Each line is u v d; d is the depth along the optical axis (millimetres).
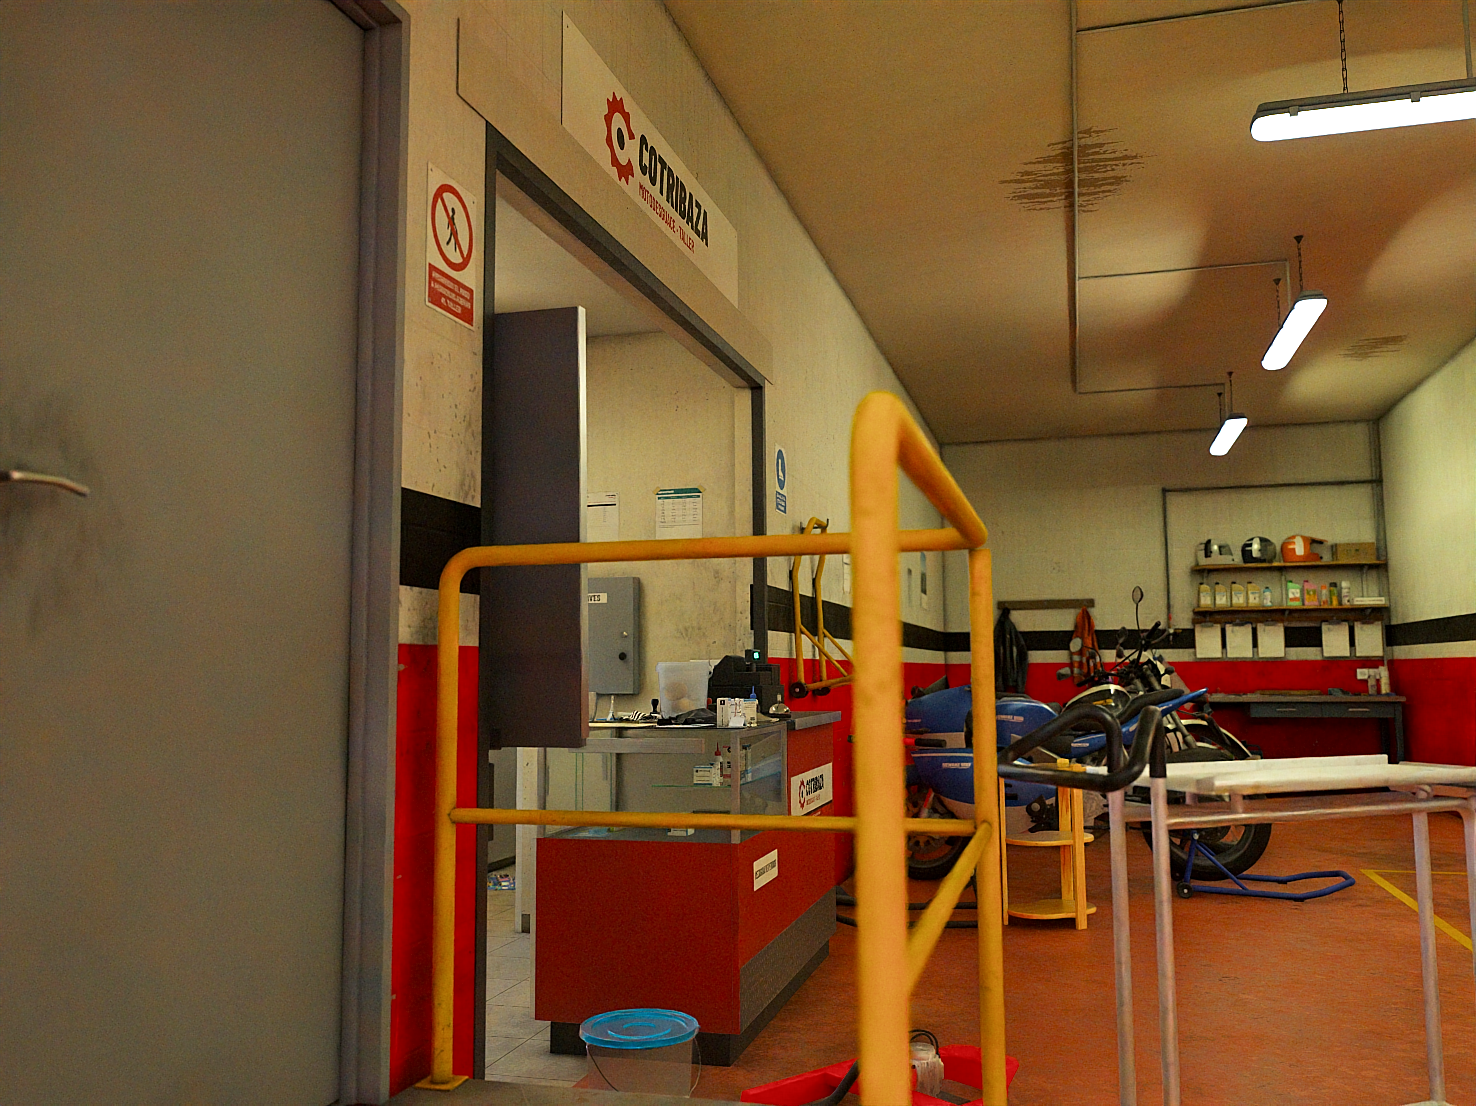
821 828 2177
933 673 10811
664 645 5261
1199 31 4259
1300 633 10965
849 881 6523
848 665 6854
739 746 3580
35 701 1612
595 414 5449
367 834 2276
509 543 2729
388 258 2382
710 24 4185
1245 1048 3607
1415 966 4573
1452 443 8840
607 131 3493
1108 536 11477
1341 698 10284
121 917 1743
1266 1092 3233
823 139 5098
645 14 3861
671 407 5357
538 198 3091
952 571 11825
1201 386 9565
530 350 2744
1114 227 6145
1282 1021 3879
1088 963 4664
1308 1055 3537
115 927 1731
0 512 1570
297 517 2170
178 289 1899
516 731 2697
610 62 3544
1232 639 11067
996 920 2079
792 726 4156
